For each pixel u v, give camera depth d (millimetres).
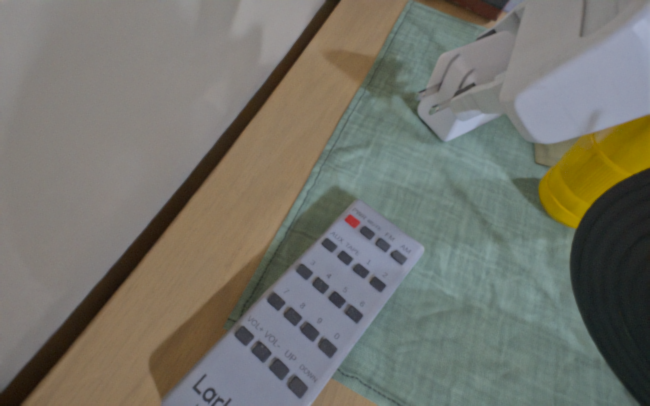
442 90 319
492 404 241
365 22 422
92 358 226
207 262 261
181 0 228
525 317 272
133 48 208
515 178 336
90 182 217
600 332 257
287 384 214
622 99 206
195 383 208
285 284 241
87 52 184
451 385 243
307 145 324
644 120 240
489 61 302
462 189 322
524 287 284
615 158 259
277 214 287
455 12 455
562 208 302
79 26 176
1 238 184
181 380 209
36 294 218
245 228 277
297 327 229
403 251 264
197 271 257
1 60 154
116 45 197
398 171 322
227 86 313
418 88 378
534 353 260
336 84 367
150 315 240
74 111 190
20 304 211
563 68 204
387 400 233
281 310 233
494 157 345
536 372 254
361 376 238
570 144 365
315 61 379
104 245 251
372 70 383
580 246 246
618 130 254
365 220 273
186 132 284
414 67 394
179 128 274
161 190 284
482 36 348
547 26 254
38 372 248
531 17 281
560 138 226
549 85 210
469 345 256
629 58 195
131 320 237
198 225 274
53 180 195
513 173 338
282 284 241
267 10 328
